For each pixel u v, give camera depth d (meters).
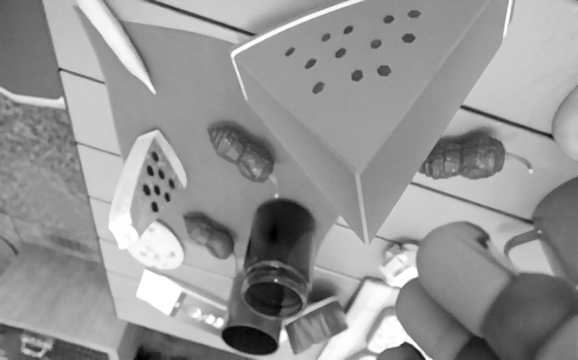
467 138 0.284
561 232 0.285
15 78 0.860
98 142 0.356
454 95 0.163
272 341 0.468
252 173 0.309
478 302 0.054
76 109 0.332
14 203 1.652
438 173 0.282
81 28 0.277
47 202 1.603
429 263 0.062
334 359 0.579
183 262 0.480
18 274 1.753
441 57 0.143
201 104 0.305
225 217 0.399
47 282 1.763
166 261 0.465
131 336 1.877
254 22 0.251
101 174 0.388
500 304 0.051
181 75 0.289
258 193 0.366
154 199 0.311
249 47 0.224
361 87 0.149
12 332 1.713
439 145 0.282
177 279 0.513
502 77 0.248
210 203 0.388
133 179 0.293
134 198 0.288
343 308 0.489
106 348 1.644
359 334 0.509
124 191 0.292
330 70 0.168
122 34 0.264
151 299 0.562
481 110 0.267
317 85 0.161
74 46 0.288
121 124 0.334
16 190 1.575
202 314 0.551
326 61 0.175
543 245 0.307
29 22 0.755
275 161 0.334
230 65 0.276
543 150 0.281
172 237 0.432
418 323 0.074
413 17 0.174
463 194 0.323
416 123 0.140
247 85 0.222
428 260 0.062
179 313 0.563
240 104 0.299
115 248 0.486
